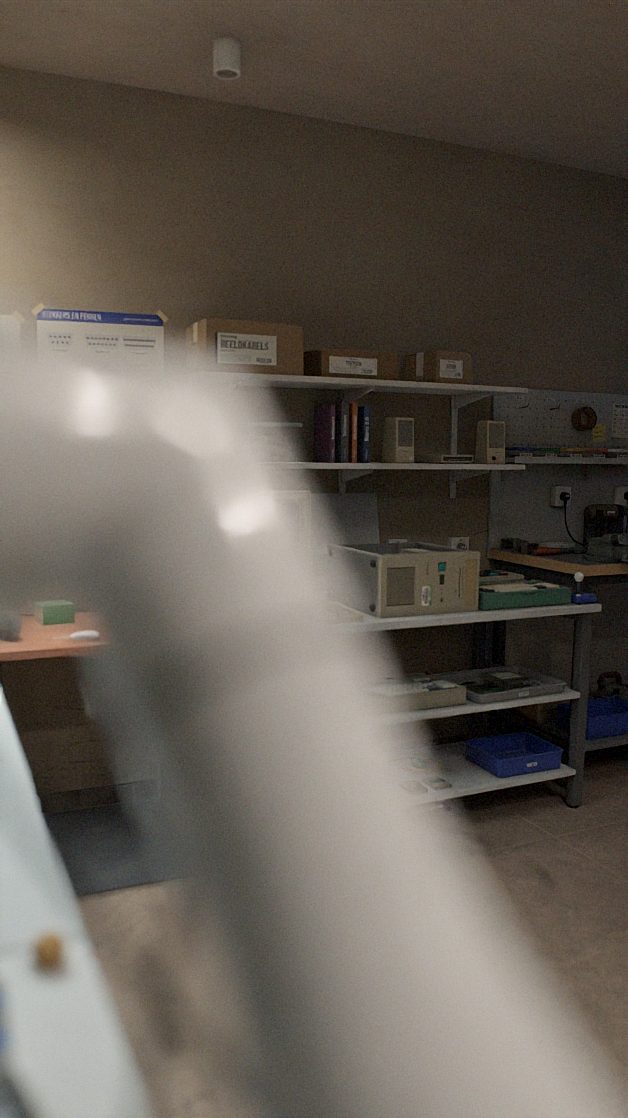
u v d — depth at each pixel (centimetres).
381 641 347.9
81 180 281.7
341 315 325.1
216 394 35.6
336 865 27.9
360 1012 26.0
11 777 138.8
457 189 339.4
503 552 352.9
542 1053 26.7
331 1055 25.7
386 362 306.8
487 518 362.3
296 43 253.5
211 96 293.3
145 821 292.8
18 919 96.1
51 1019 78.8
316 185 315.3
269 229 309.9
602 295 374.6
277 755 29.1
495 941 29.3
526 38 247.3
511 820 297.9
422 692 279.2
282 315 315.6
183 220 296.9
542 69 267.7
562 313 366.8
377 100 295.5
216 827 29.1
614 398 380.5
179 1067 173.9
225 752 29.4
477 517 360.2
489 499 360.3
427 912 27.9
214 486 32.9
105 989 199.7
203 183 298.3
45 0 227.4
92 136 281.4
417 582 273.6
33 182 275.7
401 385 306.9
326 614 32.5
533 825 293.8
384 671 350.0
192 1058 176.7
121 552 32.2
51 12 234.0
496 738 319.6
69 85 276.6
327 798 28.8
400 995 26.2
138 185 289.4
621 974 207.2
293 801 28.6
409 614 273.7
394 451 314.2
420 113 306.4
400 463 315.0
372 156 323.1
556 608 291.0
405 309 335.9
